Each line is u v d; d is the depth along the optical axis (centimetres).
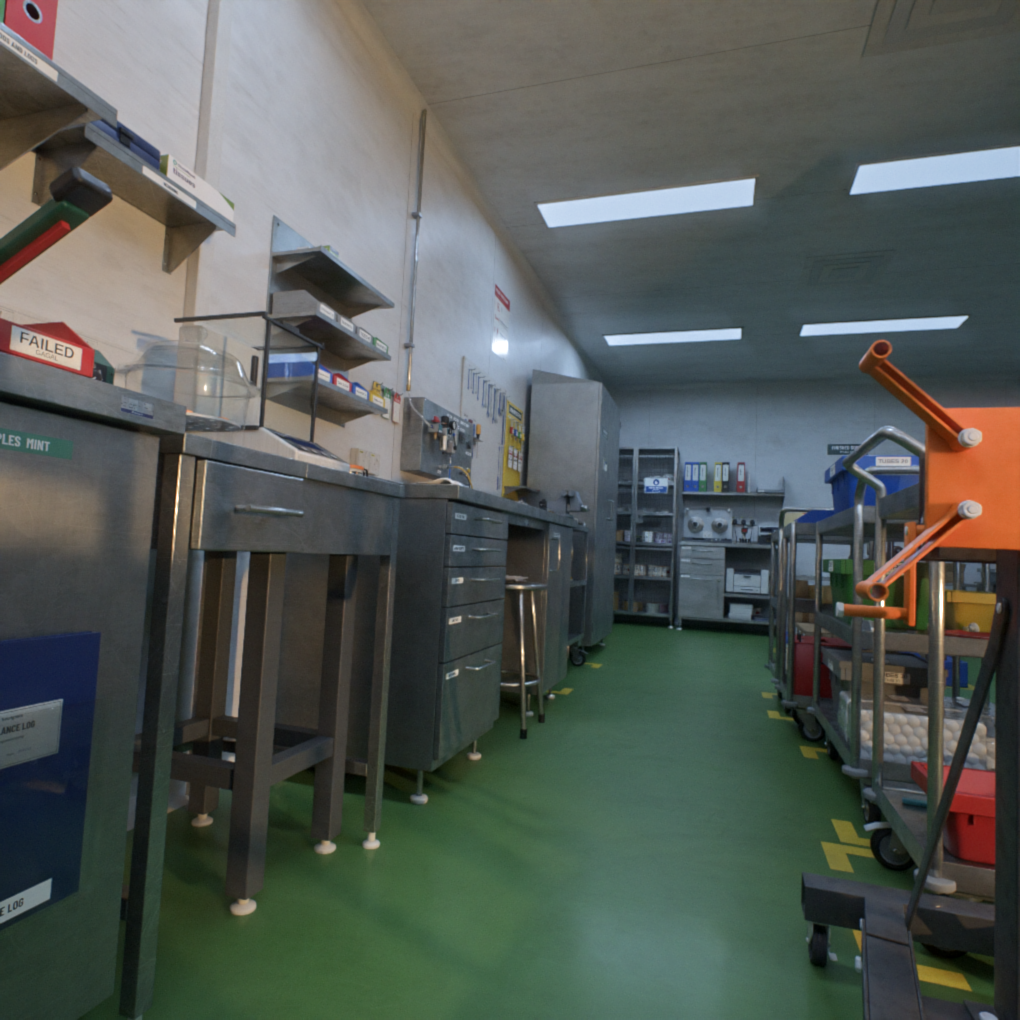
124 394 81.6
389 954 113.6
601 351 643.2
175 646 95.4
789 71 267.3
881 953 95.4
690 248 422.6
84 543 79.7
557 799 189.4
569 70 272.7
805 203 363.7
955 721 177.5
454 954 114.5
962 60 257.1
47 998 76.8
